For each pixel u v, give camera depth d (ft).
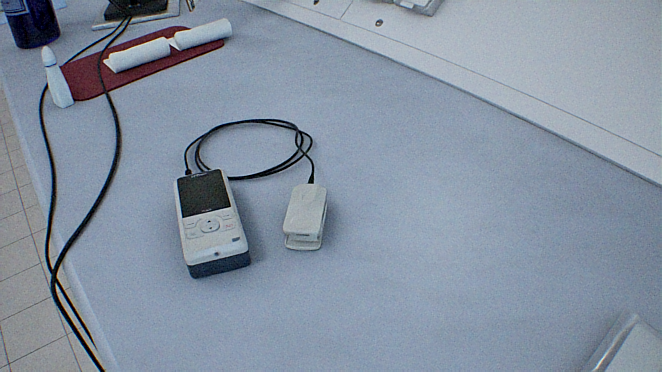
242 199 1.629
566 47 1.979
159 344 1.165
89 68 2.618
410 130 1.953
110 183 1.724
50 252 5.544
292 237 1.446
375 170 1.740
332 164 1.777
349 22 2.785
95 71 2.573
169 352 1.147
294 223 1.416
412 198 1.609
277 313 1.246
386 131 1.951
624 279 1.281
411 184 1.669
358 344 1.163
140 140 1.962
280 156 1.828
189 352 1.148
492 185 1.652
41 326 4.642
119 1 3.356
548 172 1.704
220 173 1.582
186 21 3.231
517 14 2.169
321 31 2.920
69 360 4.322
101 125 2.084
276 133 1.962
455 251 1.407
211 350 1.153
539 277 1.309
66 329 4.622
